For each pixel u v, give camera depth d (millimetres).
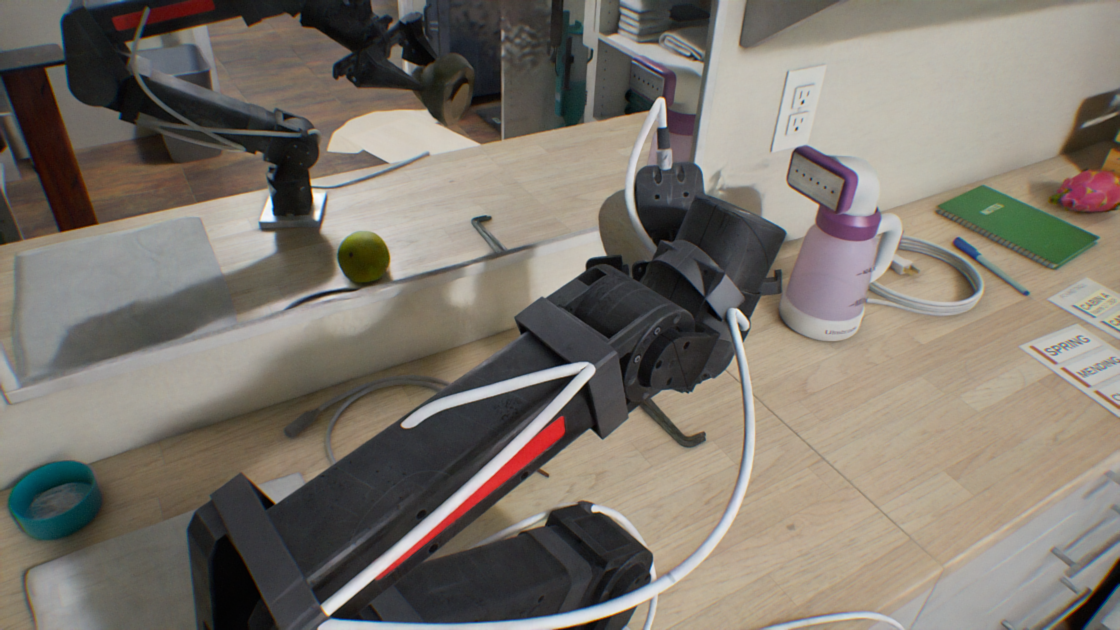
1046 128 1448
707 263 473
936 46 1145
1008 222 1271
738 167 1067
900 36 1091
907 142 1240
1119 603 1602
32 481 747
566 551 543
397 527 359
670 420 881
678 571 344
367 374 931
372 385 910
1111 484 1086
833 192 867
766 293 605
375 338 907
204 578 361
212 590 361
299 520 358
